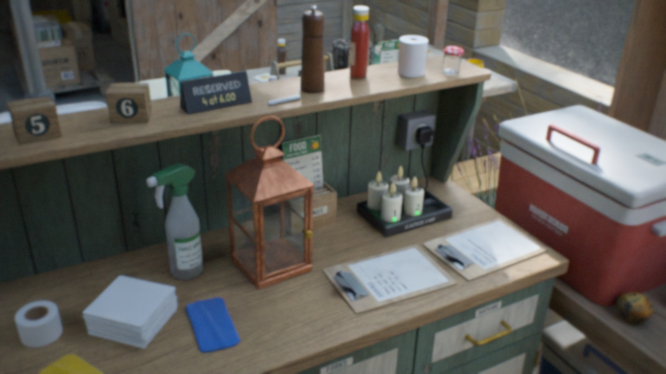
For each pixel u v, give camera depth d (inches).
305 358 46.16
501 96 136.81
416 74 58.81
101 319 46.36
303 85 54.68
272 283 53.06
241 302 51.15
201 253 53.83
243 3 151.91
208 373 44.37
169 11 148.01
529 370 63.27
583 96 117.80
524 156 62.80
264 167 49.86
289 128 59.77
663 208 55.15
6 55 219.89
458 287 53.43
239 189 50.49
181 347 46.55
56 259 54.26
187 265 52.78
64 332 47.68
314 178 61.17
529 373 63.52
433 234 60.49
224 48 155.57
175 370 44.55
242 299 51.48
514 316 57.80
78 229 54.05
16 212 50.92
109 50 227.28
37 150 43.95
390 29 168.07
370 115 63.65
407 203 60.76
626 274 57.52
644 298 56.73
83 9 233.45
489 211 64.43
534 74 127.36
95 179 52.88
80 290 52.06
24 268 53.24
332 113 61.37
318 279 54.00
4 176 49.29
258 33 156.23
